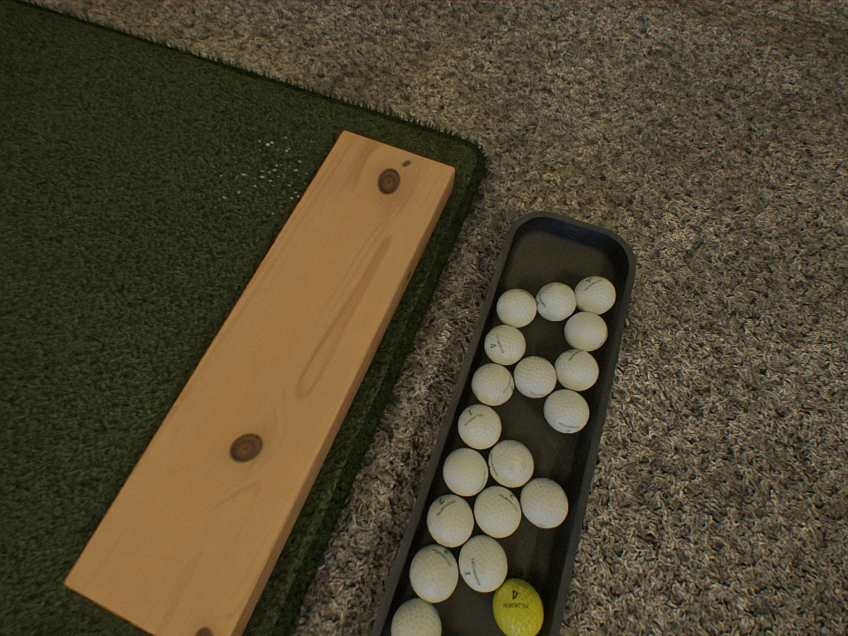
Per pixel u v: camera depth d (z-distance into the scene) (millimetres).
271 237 442
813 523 371
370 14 603
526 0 604
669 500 378
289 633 324
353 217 406
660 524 371
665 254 466
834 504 377
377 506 375
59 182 466
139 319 411
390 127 494
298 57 572
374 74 561
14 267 430
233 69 531
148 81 520
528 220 446
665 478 383
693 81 554
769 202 490
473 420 360
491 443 361
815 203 488
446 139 490
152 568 302
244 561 304
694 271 459
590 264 457
